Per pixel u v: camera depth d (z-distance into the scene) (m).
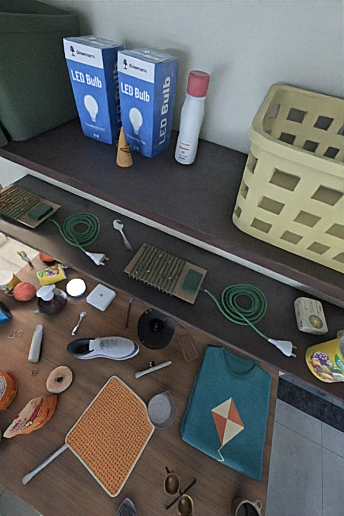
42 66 0.287
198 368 0.834
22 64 0.265
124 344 0.787
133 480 0.630
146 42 0.326
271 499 1.161
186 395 0.775
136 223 0.653
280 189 0.191
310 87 0.286
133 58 0.245
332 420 1.420
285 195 0.193
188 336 0.898
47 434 0.666
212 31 0.287
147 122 0.291
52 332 0.847
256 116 0.191
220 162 0.351
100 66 0.262
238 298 0.539
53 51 0.294
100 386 0.759
